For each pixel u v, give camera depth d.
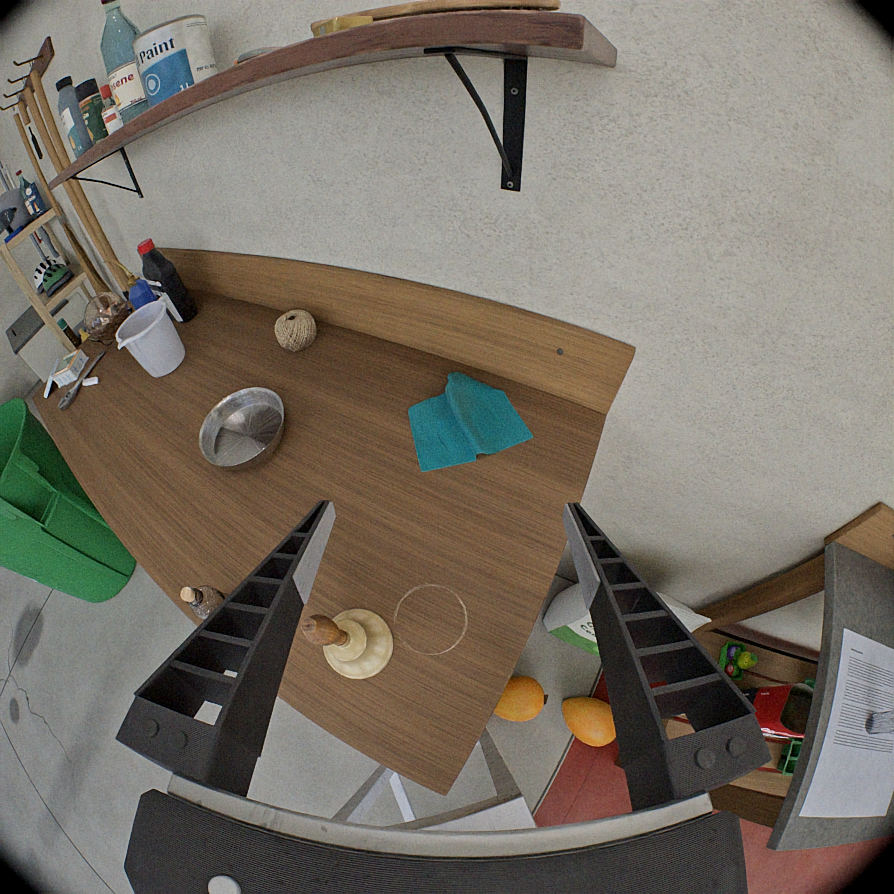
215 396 0.615
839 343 0.271
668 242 0.329
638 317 0.421
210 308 0.797
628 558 0.904
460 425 0.525
